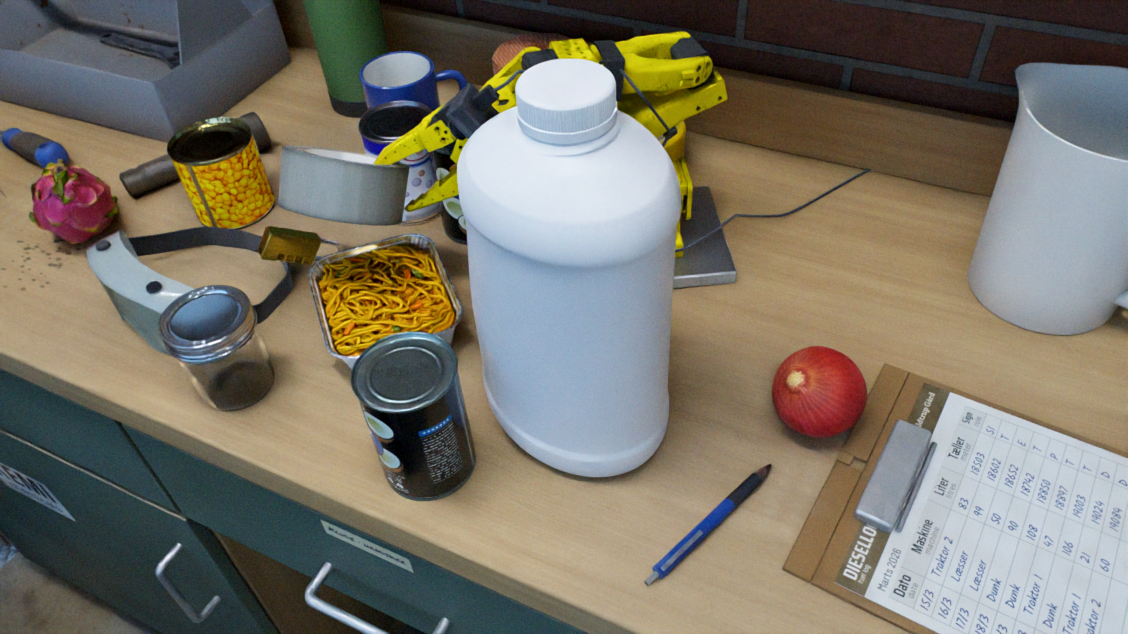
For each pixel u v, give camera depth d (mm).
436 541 633
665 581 601
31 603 1606
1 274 874
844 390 630
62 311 830
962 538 607
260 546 852
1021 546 601
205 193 868
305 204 681
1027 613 567
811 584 594
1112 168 616
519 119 494
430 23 1057
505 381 626
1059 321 729
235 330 673
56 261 884
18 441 1002
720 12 915
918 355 735
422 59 957
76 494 1051
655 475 663
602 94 477
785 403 643
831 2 855
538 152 492
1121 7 746
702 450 677
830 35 878
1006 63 819
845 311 777
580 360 559
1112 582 579
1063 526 610
